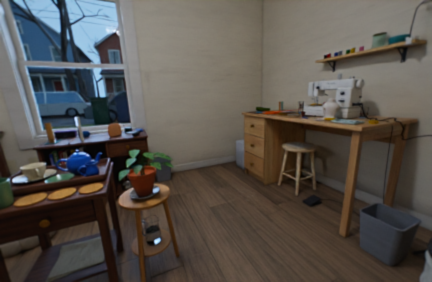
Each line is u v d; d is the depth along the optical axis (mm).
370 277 1008
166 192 1027
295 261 1114
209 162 2697
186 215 1594
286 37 2275
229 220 1510
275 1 2360
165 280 1027
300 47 2113
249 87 2733
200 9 2263
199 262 1132
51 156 1646
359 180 1715
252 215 1562
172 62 2255
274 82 2562
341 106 1425
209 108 2553
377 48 1363
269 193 1899
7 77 1714
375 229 1089
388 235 1036
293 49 2204
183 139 2493
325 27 1828
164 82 2263
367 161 1636
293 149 1777
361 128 1076
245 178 2264
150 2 2046
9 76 1718
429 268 685
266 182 2072
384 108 1482
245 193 1919
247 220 1502
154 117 2295
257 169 2118
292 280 1001
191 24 2256
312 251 1180
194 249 1231
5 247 1201
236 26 2481
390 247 1040
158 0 2072
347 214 1243
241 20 2492
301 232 1345
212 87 2513
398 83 1391
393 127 1273
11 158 1844
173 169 2505
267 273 1045
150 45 2126
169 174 2272
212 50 2417
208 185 2121
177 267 1103
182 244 1277
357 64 1615
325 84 1539
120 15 2060
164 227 1452
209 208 1684
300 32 2088
